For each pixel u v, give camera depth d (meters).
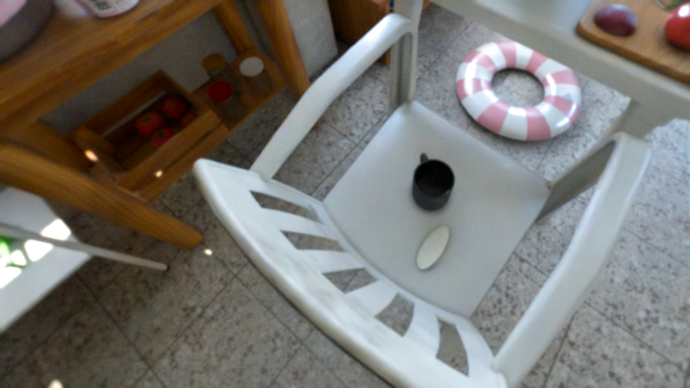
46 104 0.566
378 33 0.655
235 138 1.287
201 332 0.958
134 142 0.984
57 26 0.541
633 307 0.991
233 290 1.014
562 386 0.895
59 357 0.930
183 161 0.915
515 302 0.998
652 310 0.987
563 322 0.413
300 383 0.898
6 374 0.912
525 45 0.602
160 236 0.927
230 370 0.912
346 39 1.528
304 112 0.569
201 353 0.932
